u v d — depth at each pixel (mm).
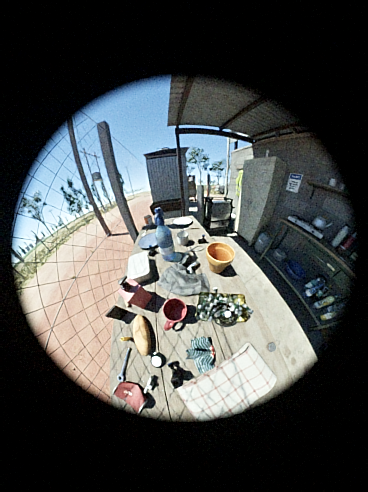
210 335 223
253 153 992
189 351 178
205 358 153
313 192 388
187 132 752
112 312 222
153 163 1592
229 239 1888
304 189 495
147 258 465
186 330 245
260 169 843
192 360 160
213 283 394
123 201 716
